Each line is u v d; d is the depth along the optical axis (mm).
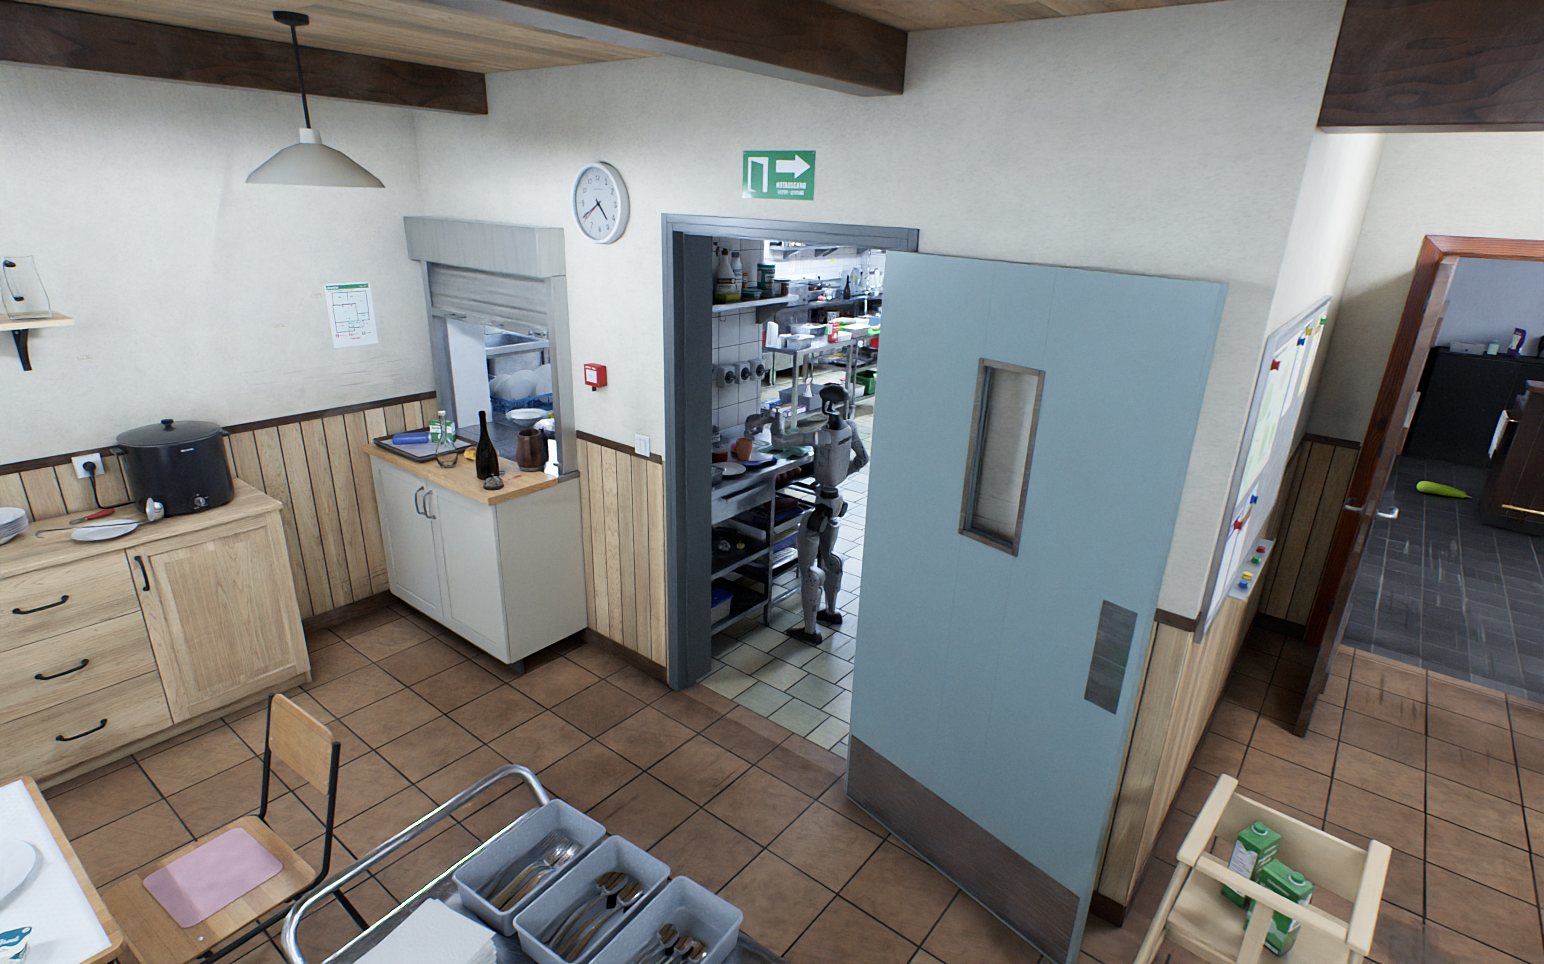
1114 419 1896
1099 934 2496
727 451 3940
